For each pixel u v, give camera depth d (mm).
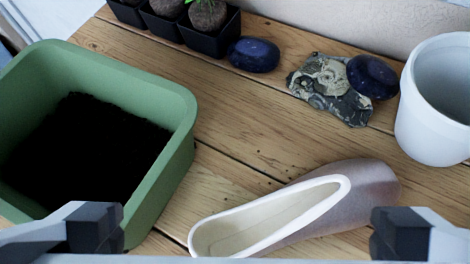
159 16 516
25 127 447
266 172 416
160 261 51
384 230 94
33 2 1236
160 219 399
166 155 327
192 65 516
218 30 490
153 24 526
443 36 352
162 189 366
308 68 465
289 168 414
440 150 350
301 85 460
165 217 399
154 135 453
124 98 438
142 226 358
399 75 467
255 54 476
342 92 439
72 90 483
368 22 472
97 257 53
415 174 394
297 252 364
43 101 458
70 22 1201
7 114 422
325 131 435
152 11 544
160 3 501
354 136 427
